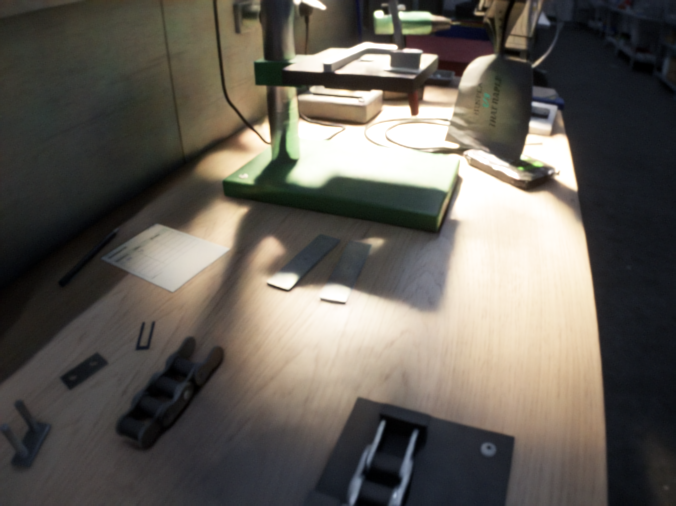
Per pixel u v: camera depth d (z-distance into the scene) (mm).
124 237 633
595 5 11245
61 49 547
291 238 620
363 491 292
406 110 1116
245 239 621
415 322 476
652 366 1494
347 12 1465
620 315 1743
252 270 560
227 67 921
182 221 667
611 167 3062
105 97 643
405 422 340
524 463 330
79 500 304
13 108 502
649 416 1313
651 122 4096
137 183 749
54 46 535
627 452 1213
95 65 610
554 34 10135
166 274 553
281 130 730
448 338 454
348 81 579
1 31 457
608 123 3977
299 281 540
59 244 616
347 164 752
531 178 727
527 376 406
